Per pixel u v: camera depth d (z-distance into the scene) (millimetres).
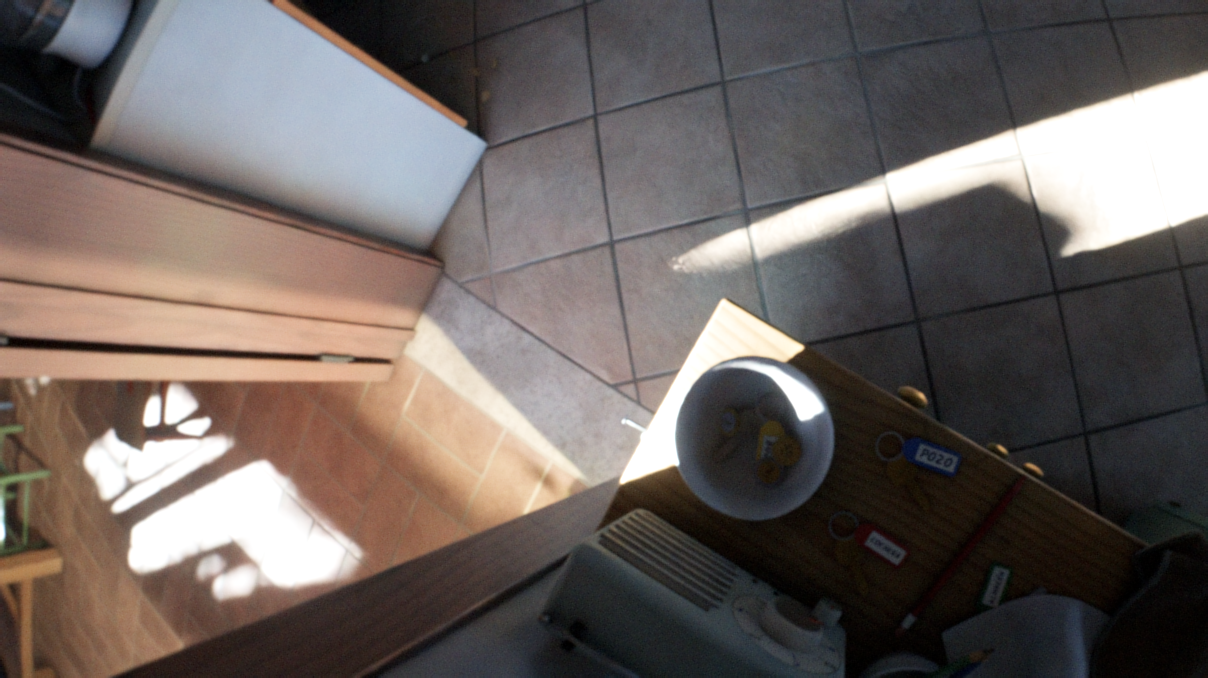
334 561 1341
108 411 1356
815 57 1384
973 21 1387
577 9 1391
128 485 1347
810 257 1367
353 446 1352
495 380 1358
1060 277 1364
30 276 428
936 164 1374
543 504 1348
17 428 1316
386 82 993
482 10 1393
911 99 1380
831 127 1377
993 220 1369
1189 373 1356
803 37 1386
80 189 468
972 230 1368
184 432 1310
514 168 1376
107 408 1356
